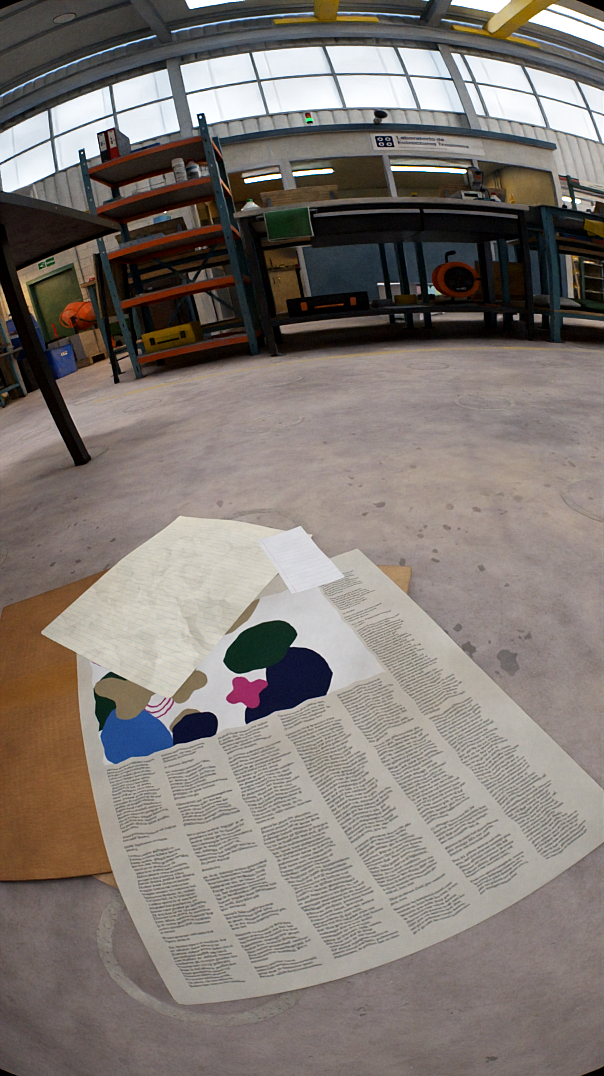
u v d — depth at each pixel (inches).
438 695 11.71
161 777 10.15
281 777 9.91
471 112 120.60
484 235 57.71
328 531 20.39
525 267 57.99
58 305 233.87
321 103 132.19
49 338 251.00
